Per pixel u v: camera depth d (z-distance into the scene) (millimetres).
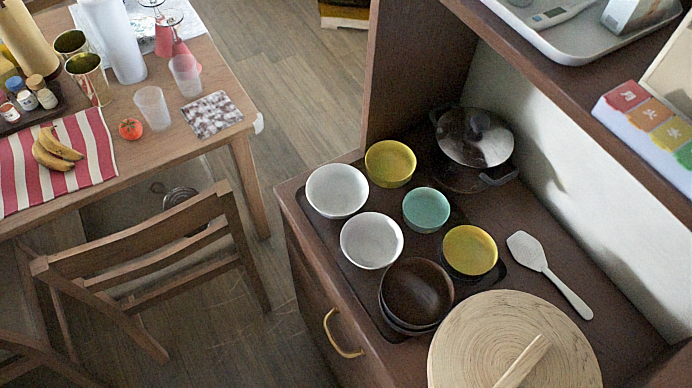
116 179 1133
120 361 1572
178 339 1617
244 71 2332
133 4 1498
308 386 1541
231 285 1727
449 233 810
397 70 829
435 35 810
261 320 1659
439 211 902
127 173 1143
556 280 839
